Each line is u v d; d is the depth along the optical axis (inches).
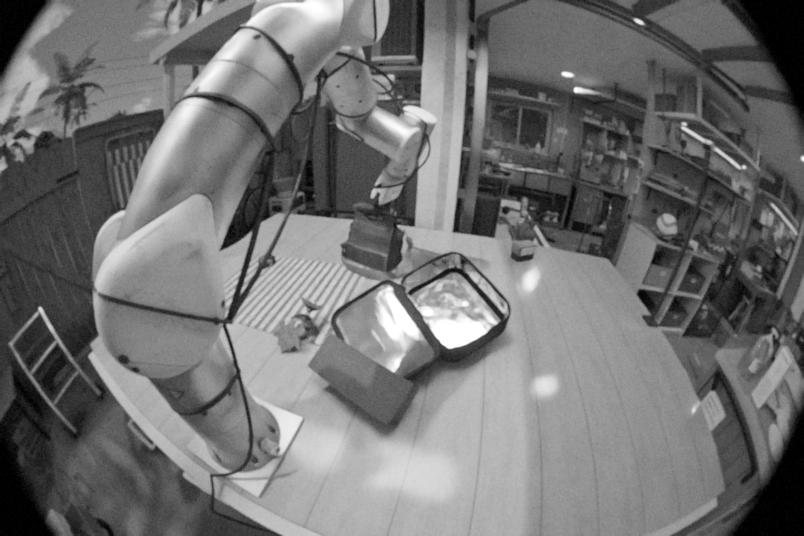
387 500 12.36
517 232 63.47
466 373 22.02
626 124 125.83
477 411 18.48
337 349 20.34
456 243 46.51
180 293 6.02
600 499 9.63
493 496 12.14
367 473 14.06
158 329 5.47
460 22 33.42
